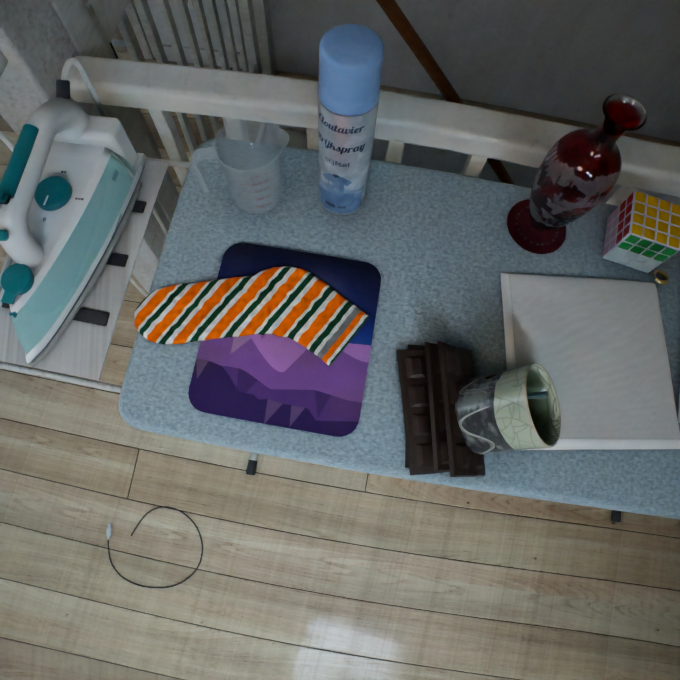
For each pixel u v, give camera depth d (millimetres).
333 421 515
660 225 522
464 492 1365
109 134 523
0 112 634
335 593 1285
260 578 1293
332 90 403
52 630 1242
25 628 1241
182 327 538
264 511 1345
